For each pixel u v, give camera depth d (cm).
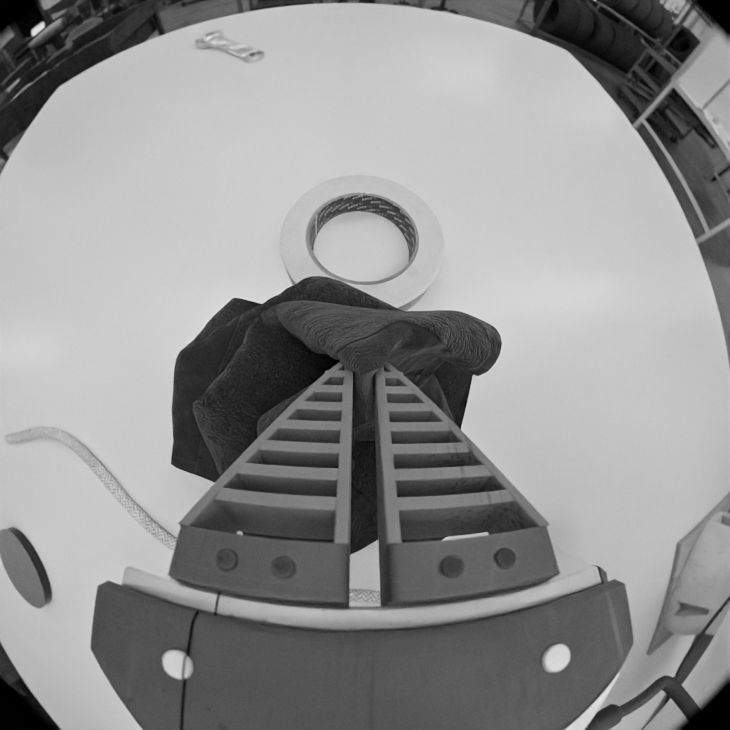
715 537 17.8
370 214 25.1
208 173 25.1
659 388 24.6
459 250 25.1
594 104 34.9
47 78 33.3
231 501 6.1
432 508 6.2
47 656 11.8
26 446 18.6
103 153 25.3
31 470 18.2
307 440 8.5
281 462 7.8
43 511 17.6
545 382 23.5
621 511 21.8
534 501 21.6
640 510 21.9
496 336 14.5
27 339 20.5
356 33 32.6
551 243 26.2
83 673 12.8
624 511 21.8
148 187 24.5
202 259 23.4
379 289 21.3
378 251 24.5
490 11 202.1
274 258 23.8
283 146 26.1
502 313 24.3
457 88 30.4
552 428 22.8
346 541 5.5
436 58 32.0
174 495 19.8
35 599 13.4
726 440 24.5
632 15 96.1
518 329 24.2
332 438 8.4
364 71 29.8
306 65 29.6
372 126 27.4
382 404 9.1
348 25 33.3
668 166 165.5
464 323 13.2
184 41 31.6
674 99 146.5
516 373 23.5
